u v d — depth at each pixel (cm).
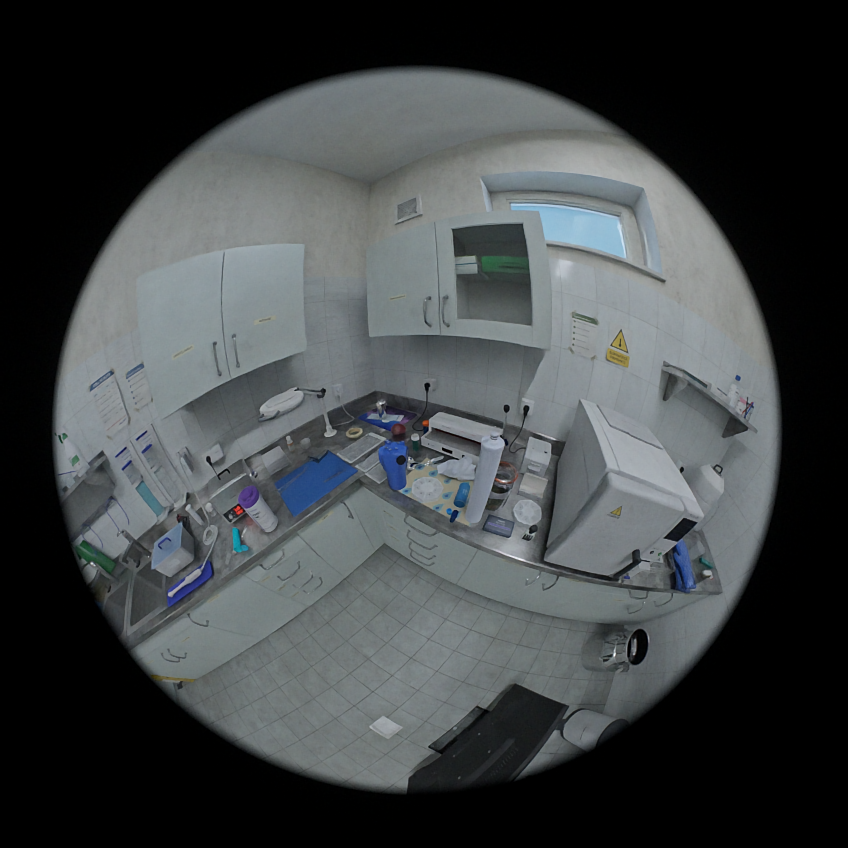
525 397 91.9
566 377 71.9
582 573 31.2
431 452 100.7
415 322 76.3
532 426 95.7
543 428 91.6
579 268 38.0
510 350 85.7
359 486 91.8
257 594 39.8
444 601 91.4
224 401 62.1
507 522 58.0
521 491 68.9
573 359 65.3
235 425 71.4
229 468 55.9
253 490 49.1
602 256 24.5
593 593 30.3
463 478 79.1
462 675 34.8
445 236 45.9
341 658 43.6
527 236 30.0
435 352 113.7
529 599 57.9
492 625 67.2
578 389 69.6
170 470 31.0
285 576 56.5
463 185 35.1
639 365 38.1
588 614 33.0
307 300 84.5
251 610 33.3
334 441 112.5
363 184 47.7
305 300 83.4
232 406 67.4
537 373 81.8
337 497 76.2
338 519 83.9
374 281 76.0
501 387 98.5
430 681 32.8
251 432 81.8
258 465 87.4
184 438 40.8
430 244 51.3
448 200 47.5
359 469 90.2
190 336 22.8
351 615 78.0
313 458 92.3
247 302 38.8
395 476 72.6
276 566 52.7
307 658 35.3
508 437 106.1
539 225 24.1
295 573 62.1
